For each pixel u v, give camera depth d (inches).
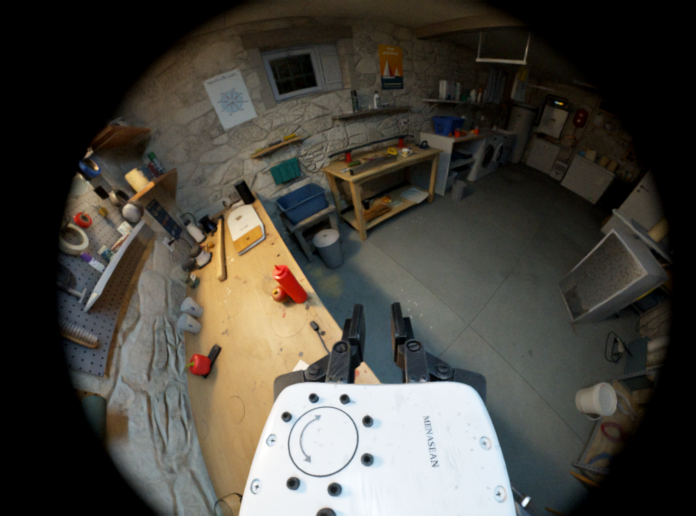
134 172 17.09
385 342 54.24
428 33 34.36
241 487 10.96
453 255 70.56
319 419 2.30
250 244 32.95
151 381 12.85
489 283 60.66
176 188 37.25
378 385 2.91
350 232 86.72
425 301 60.44
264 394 17.49
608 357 33.37
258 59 26.57
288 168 56.96
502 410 36.71
